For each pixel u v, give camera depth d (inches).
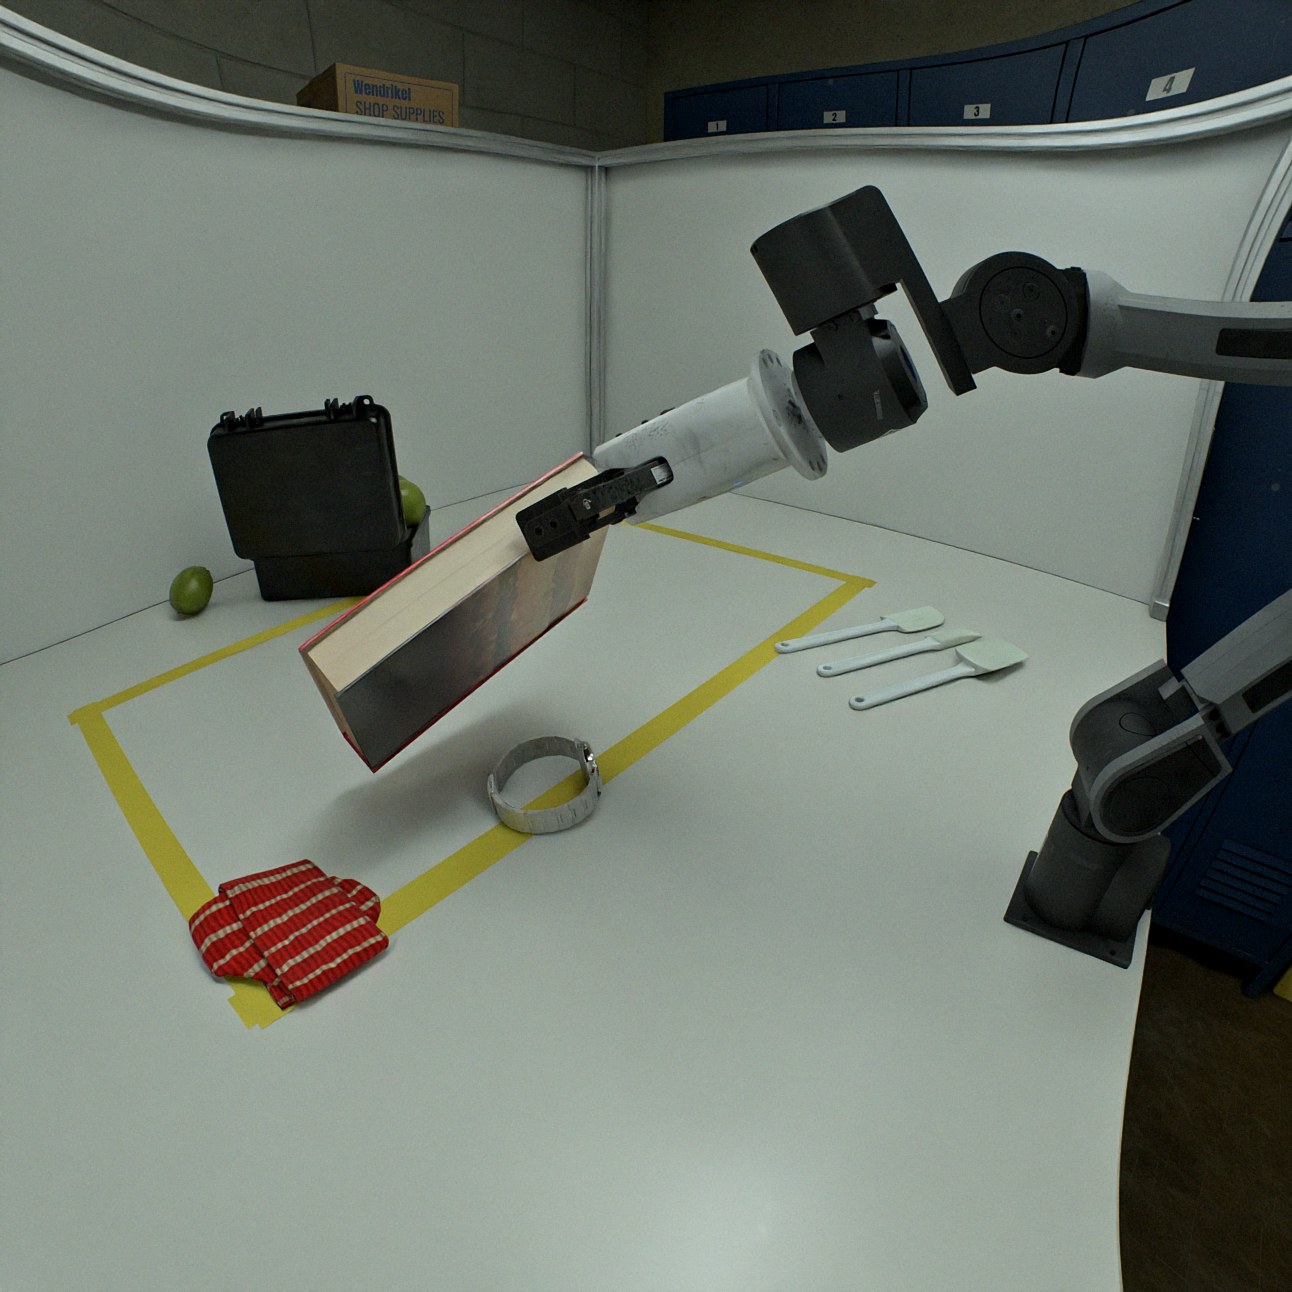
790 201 41.82
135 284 27.95
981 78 39.41
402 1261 9.40
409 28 49.90
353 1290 8.98
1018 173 32.34
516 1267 9.46
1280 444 36.33
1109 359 10.82
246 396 35.32
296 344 36.69
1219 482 39.67
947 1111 12.03
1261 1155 38.37
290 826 19.77
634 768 23.11
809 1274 9.37
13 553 27.16
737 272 46.43
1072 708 26.39
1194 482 31.86
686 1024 14.54
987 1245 9.58
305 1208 9.99
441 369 45.72
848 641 31.56
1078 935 15.74
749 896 18.11
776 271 12.25
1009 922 16.65
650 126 75.99
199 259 30.04
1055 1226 9.77
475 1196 10.60
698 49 67.55
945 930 16.70
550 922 17.21
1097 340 10.62
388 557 34.39
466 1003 14.81
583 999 15.12
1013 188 32.89
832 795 21.88
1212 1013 47.31
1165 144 27.66
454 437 48.57
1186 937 54.83
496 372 49.59
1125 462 35.12
